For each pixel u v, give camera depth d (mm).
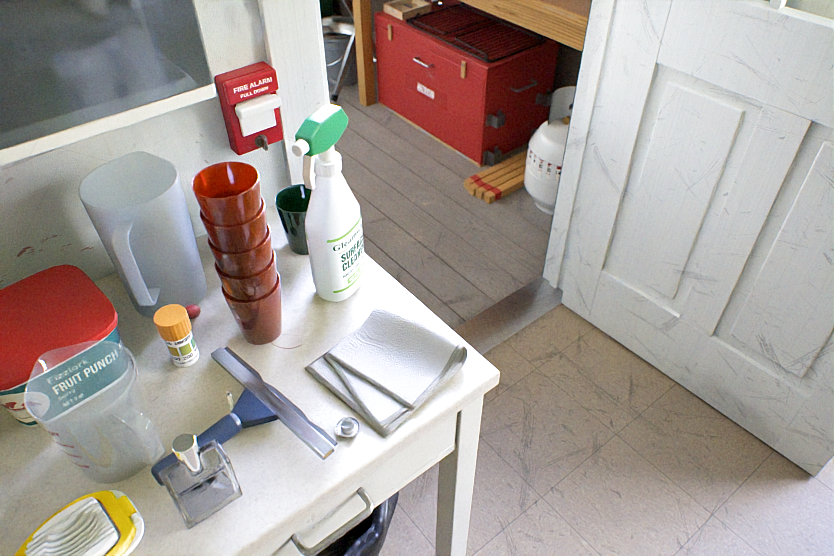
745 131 1422
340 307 968
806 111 1292
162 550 695
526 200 2621
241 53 973
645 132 1623
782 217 1445
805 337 1527
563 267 2162
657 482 1684
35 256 940
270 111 1017
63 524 697
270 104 986
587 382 1929
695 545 1559
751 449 1754
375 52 3284
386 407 822
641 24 1484
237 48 965
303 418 798
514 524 1602
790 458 1714
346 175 2768
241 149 1029
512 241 2429
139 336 928
